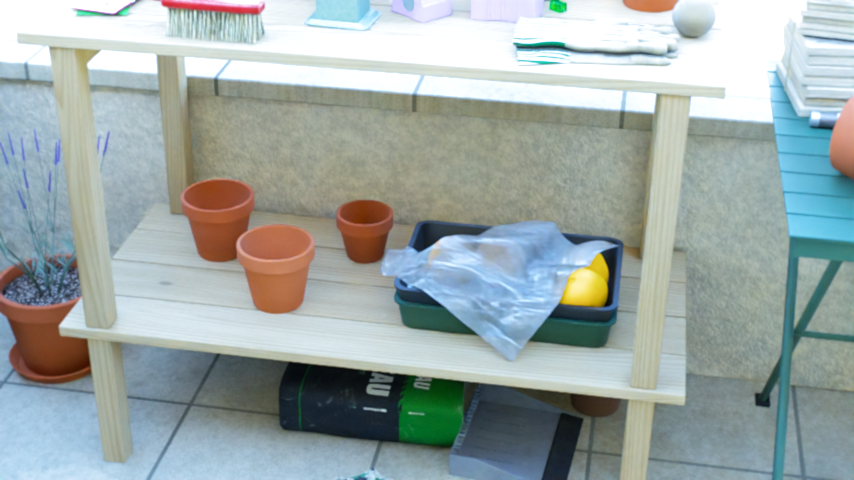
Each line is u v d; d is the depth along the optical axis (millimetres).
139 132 2709
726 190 2542
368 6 2151
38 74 2669
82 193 2201
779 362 2411
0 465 2468
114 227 2833
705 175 2534
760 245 2585
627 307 2417
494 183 2622
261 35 2071
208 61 2678
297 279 2350
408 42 2052
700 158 2519
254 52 2015
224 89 2611
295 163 2680
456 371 2234
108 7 2152
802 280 2605
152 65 2655
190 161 2678
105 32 2075
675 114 1950
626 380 2214
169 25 2106
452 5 2208
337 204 2709
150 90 2658
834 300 2614
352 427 2517
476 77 1971
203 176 2733
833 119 2086
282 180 2704
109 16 2140
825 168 1972
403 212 2690
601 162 2560
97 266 2268
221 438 2547
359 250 2524
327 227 2674
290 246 2425
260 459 2493
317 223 2688
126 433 2466
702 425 2603
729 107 2503
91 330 2330
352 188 2684
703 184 2544
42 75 2668
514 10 2127
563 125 2536
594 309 2241
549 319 2266
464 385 2701
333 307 2406
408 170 2642
